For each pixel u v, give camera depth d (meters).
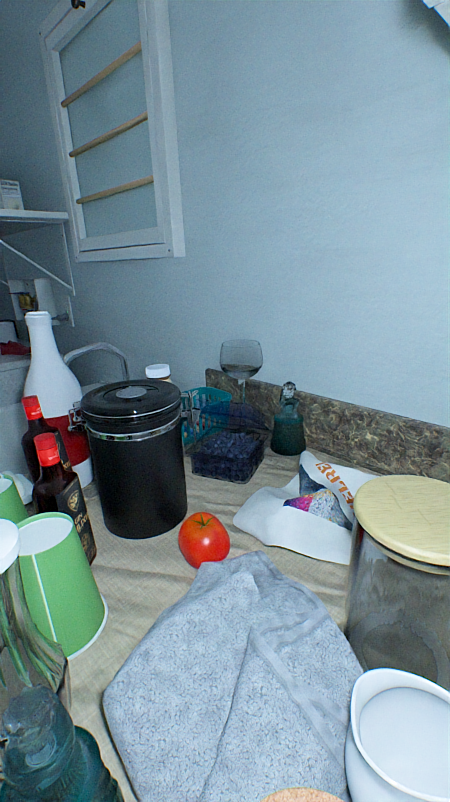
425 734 0.263
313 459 0.563
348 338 0.644
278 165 0.651
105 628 0.380
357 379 0.652
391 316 0.582
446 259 0.510
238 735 0.242
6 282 1.882
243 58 0.644
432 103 0.476
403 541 0.254
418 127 0.493
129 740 0.252
